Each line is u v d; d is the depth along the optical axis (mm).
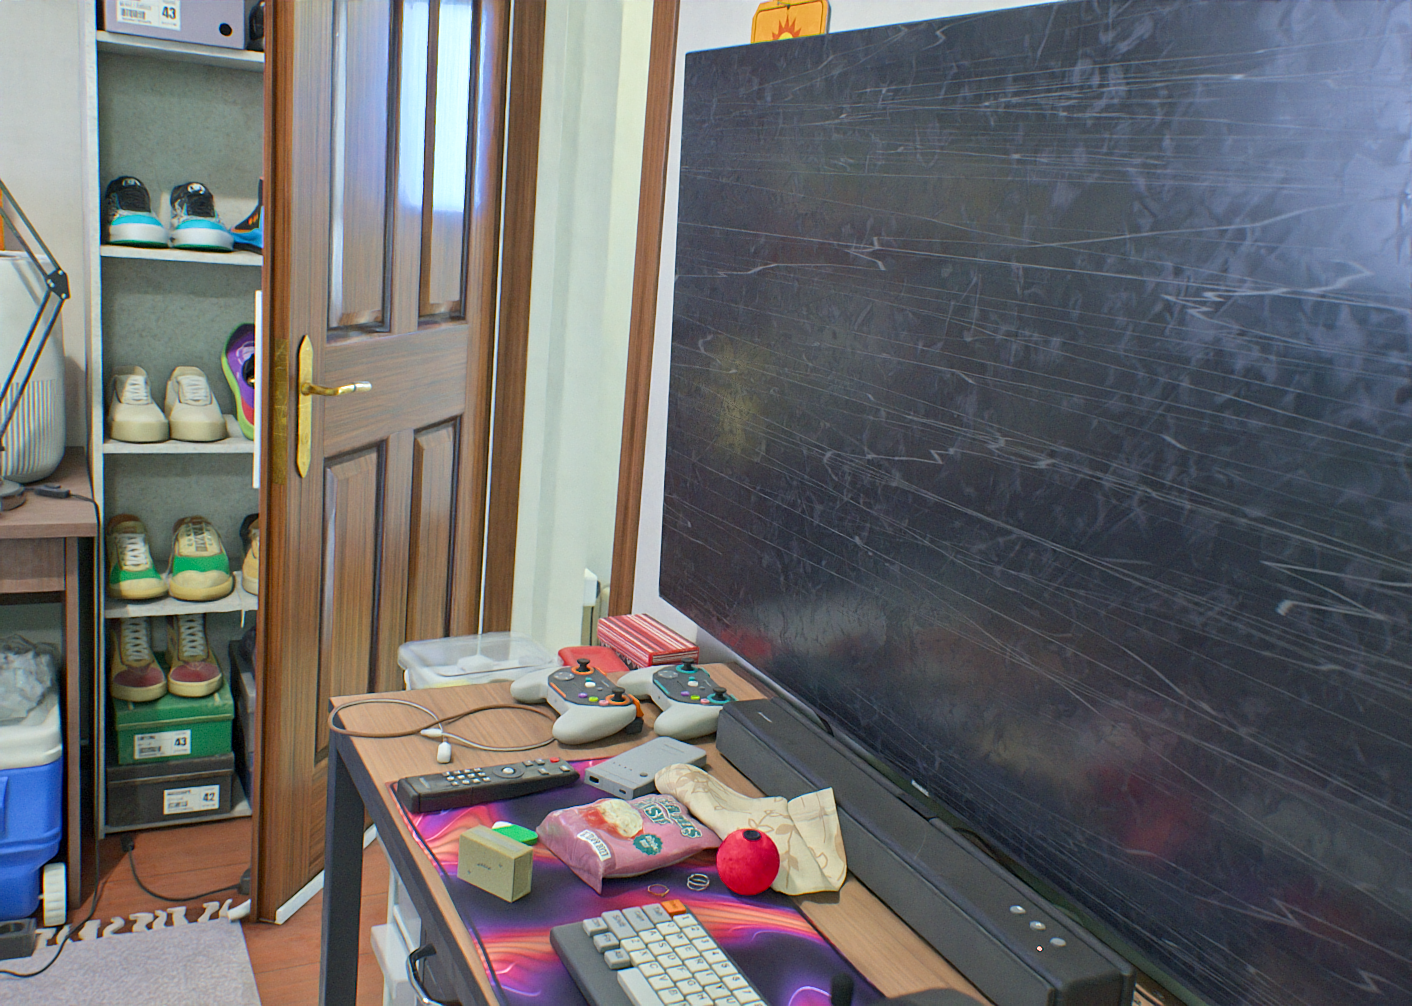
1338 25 901
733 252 1698
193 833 2701
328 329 2310
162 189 2728
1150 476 1072
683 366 1851
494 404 3054
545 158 2981
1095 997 1057
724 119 1701
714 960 1094
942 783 1349
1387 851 900
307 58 2116
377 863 2644
